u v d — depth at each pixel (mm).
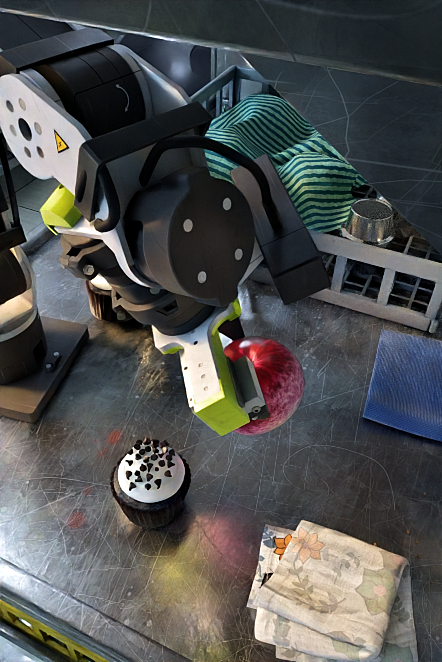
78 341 683
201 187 289
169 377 665
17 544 516
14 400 616
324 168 897
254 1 110
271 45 113
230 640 461
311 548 498
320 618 451
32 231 847
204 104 1071
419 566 507
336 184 914
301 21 108
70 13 128
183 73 2125
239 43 116
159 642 459
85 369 673
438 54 102
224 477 570
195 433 608
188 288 296
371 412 611
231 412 357
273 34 112
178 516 538
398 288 791
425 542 523
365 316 747
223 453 590
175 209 281
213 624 469
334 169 903
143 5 120
